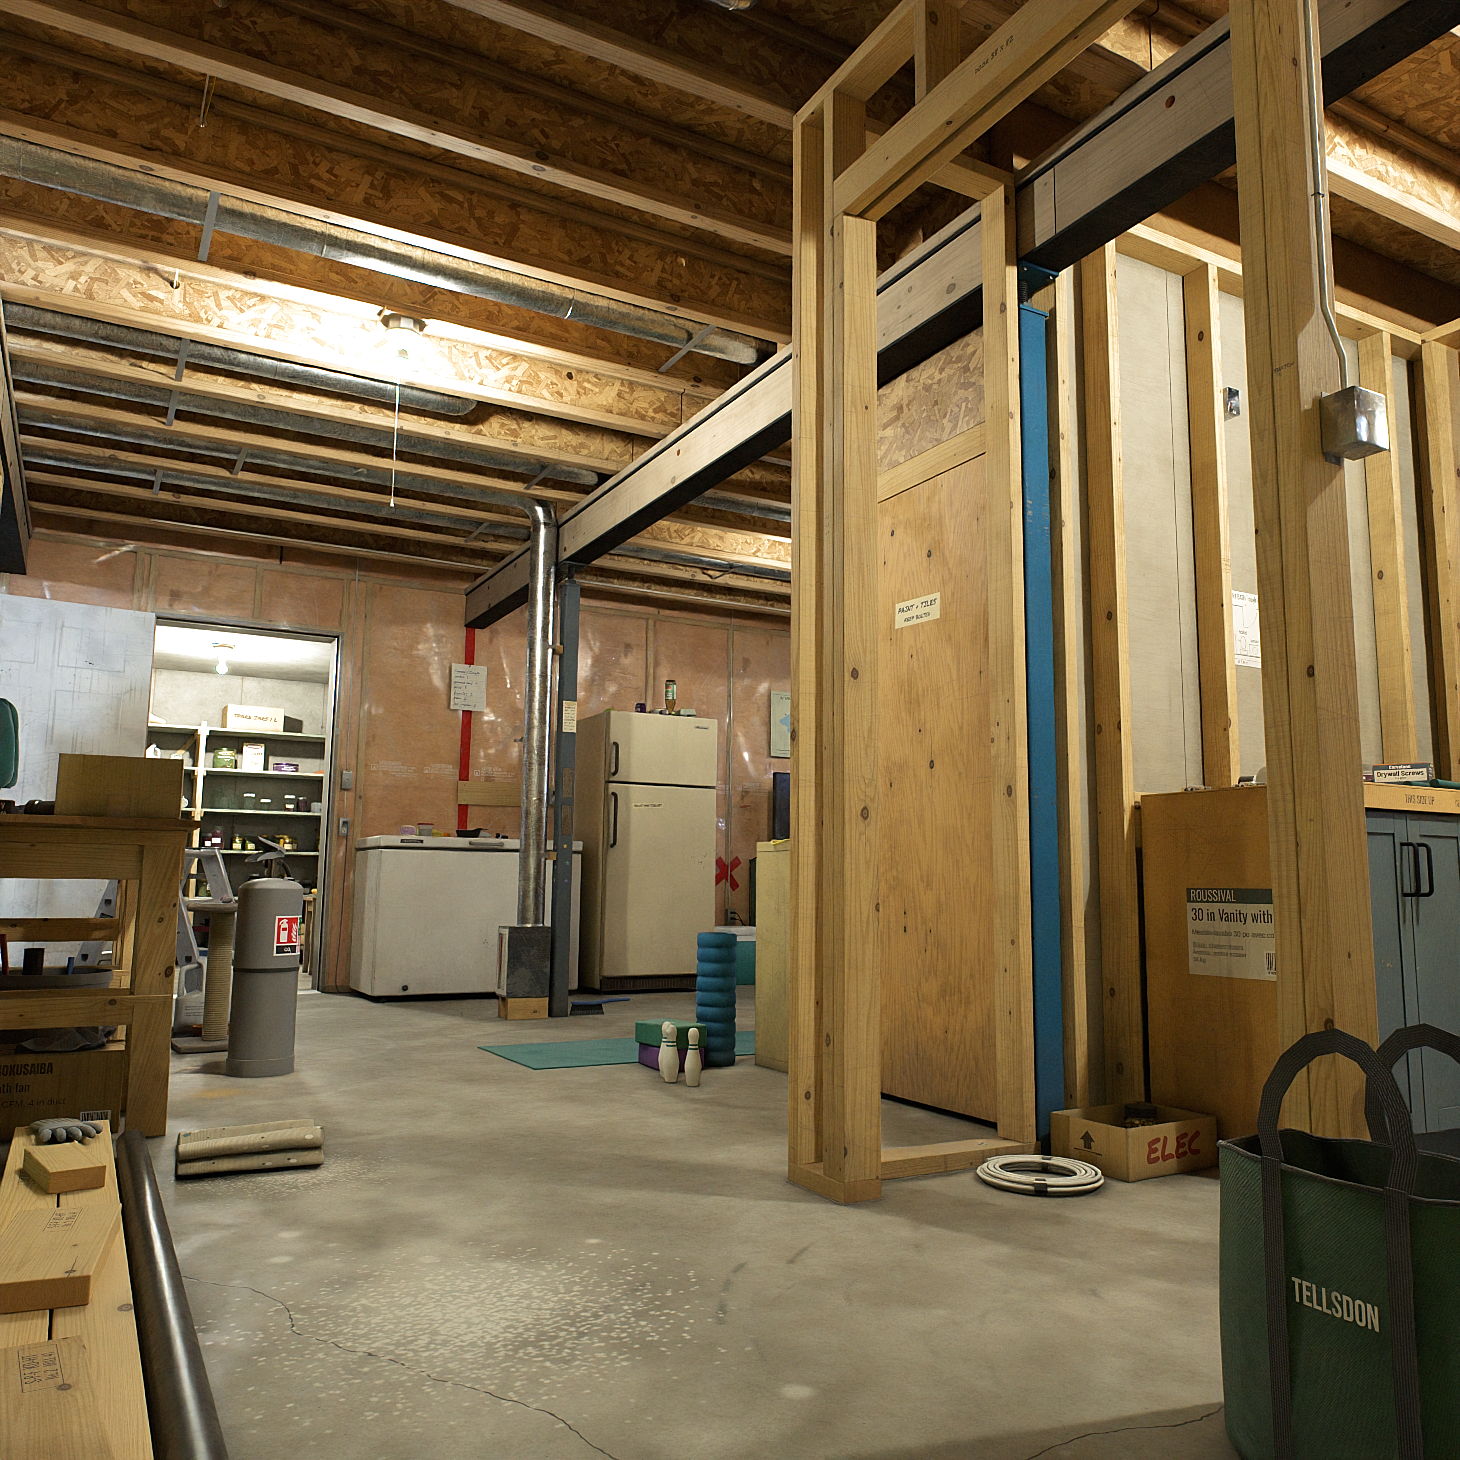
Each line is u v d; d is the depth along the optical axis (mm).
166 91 3030
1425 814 2691
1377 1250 1144
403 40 2841
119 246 3395
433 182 3385
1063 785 2880
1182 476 3328
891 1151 2581
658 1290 1797
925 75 2329
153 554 6437
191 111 3081
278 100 3112
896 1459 1272
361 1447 1287
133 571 6413
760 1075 3866
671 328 3948
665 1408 1391
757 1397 1424
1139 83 2647
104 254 3818
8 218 3260
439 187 3392
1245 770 3319
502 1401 1405
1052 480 2992
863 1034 2354
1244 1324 1277
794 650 2605
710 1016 4060
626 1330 1634
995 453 2934
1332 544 1538
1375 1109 1341
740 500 5731
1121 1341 1613
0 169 3063
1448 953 2645
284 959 3804
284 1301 1733
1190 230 3343
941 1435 1330
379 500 5636
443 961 6242
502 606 6708
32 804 3186
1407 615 3631
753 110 2771
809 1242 2049
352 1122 3035
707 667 8042
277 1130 2732
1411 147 3196
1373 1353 1140
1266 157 1611
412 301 3823
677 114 3151
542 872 5547
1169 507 3287
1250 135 1636
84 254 3812
